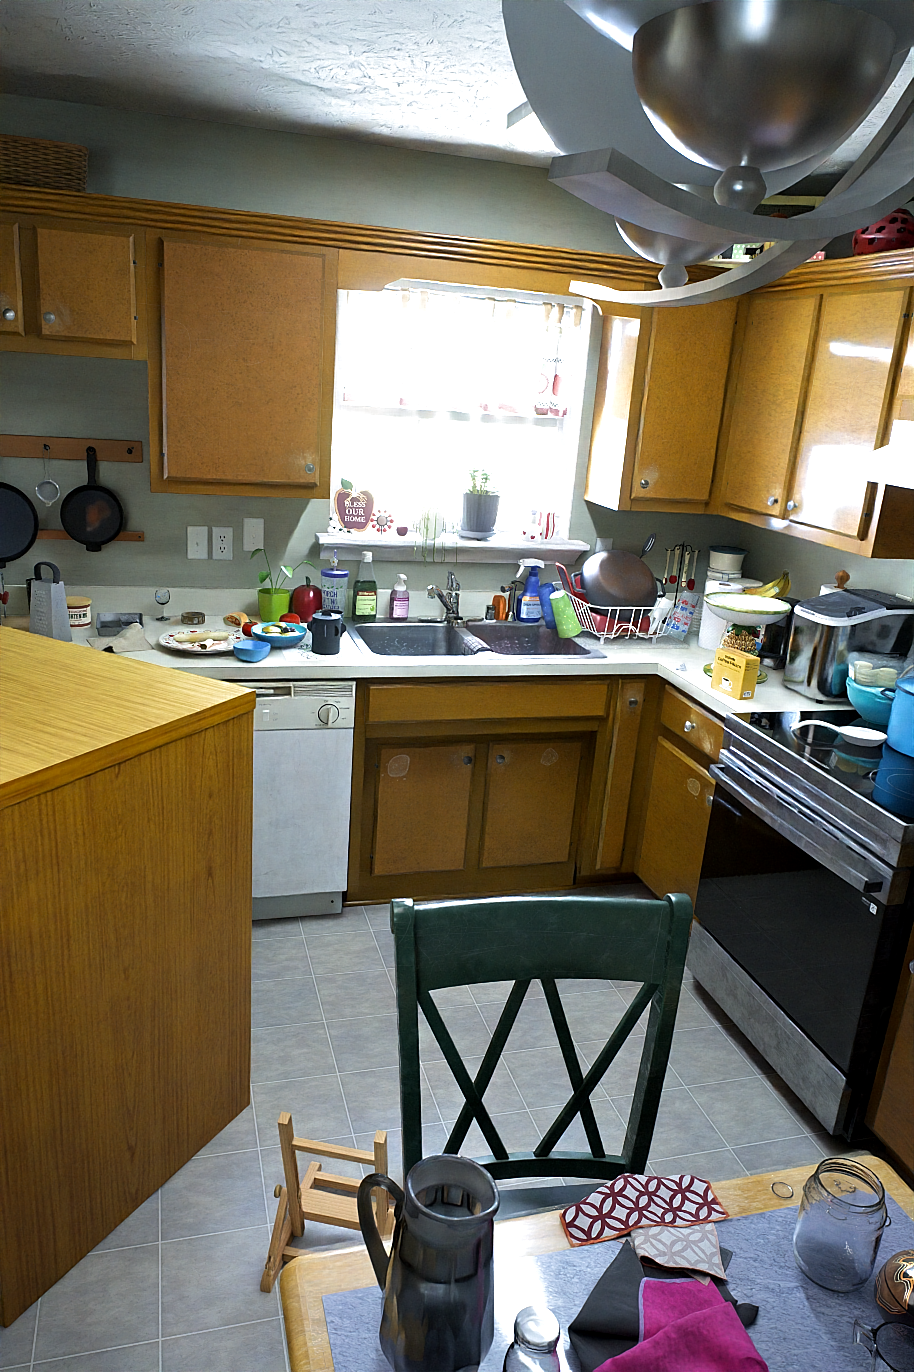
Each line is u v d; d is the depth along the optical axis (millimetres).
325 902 3364
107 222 2778
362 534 3573
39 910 1726
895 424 2695
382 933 3296
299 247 2941
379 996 2962
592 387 3638
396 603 3591
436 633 3621
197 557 3438
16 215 2719
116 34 2269
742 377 3428
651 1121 1654
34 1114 1817
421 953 1542
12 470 3196
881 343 2734
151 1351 1848
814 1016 2486
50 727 1845
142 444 3278
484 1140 2430
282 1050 2695
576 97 563
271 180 3134
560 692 3284
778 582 3614
